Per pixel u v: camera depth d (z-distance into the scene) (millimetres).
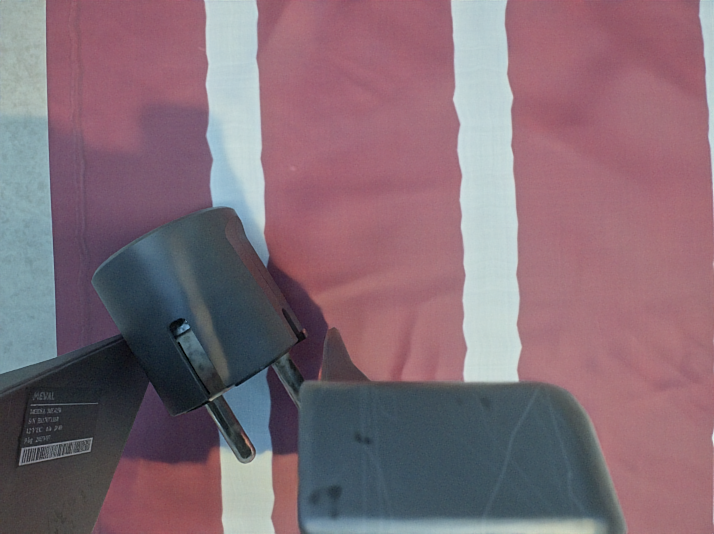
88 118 158
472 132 153
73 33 158
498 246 153
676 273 151
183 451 159
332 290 156
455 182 153
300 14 154
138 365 136
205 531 159
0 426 84
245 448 134
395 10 153
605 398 152
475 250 153
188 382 114
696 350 151
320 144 155
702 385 151
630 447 152
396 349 155
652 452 152
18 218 161
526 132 152
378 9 153
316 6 154
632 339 152
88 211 159
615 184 151
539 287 153
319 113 155
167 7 156
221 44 156
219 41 156
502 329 154
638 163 150
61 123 159
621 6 150
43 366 101
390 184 154
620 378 152
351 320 156
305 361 157
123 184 158
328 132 155
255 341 117
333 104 155
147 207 158
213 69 156
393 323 155
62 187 159
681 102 149
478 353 154
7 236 161
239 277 121
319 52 154
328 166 155
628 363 152
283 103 155
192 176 157
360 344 156
